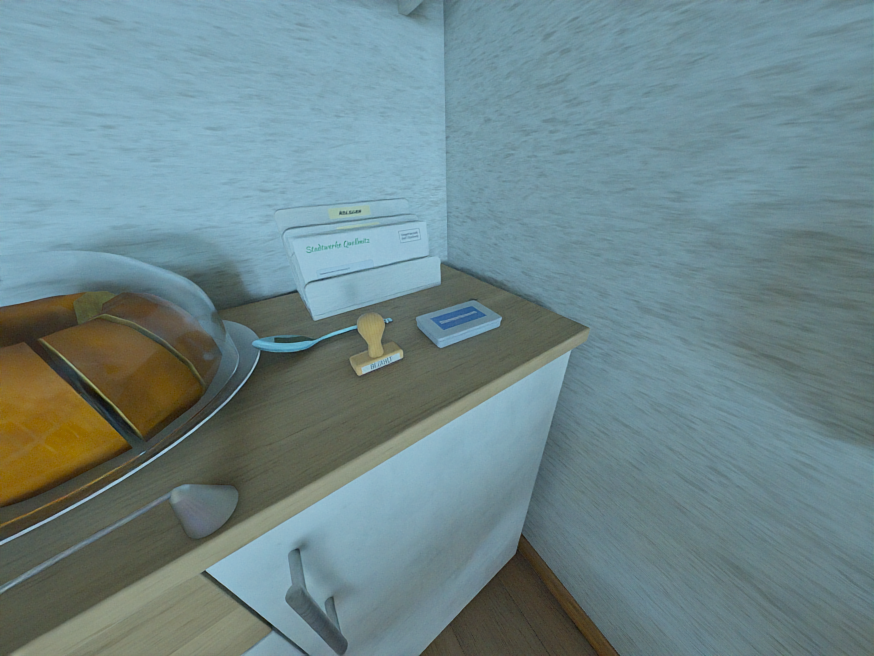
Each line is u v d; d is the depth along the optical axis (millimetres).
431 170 588
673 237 315
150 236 390
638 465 442
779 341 272
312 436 236
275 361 330
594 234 386
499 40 413
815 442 274
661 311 347
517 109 423
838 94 209
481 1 417
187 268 427
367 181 523
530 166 434
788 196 241
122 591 153
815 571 306
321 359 332
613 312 398
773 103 233
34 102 301
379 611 399
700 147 275
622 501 491
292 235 413
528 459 506
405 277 476
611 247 373
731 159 261
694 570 421
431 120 545
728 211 273
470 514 450
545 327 383
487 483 437
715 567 394
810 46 212
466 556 532
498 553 672
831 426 263
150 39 325
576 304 443
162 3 320
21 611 148
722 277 291
